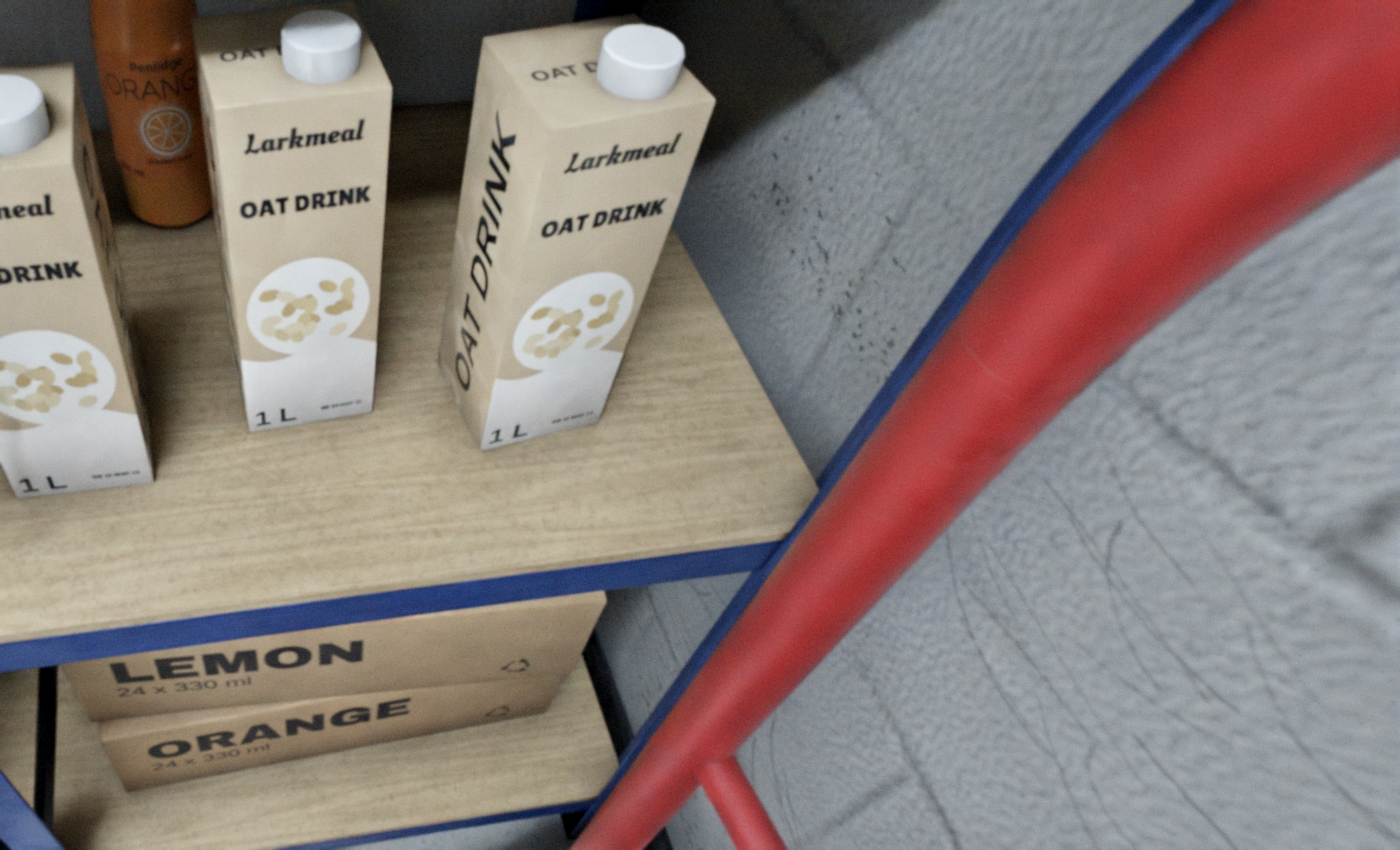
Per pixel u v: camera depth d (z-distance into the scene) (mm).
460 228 476
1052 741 420
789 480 513
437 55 701
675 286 604
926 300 462
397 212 646
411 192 659
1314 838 347
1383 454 314
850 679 557
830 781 589
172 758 793
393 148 689
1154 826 387
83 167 377
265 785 844
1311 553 329
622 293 452
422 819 827
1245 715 352
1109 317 158
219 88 377
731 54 605
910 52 454
